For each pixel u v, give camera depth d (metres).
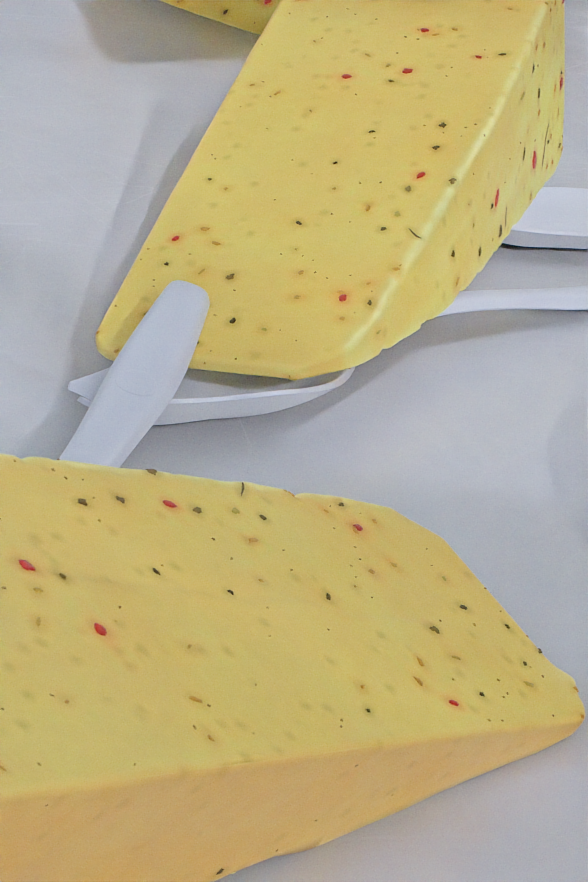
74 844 0.241
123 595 0.263
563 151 0.504
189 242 0.392
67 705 0.239
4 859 0.233
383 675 0.286
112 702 0.245
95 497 0.278
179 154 0.477
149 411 0.347
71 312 0.408
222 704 0.258
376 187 0.394
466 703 0.294
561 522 0.365
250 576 0.286
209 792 0.251
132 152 0.475
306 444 0.377
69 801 0.230
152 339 0.359
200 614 0.271
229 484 0.303
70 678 0.244
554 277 0.445
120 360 0.355
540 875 0.290
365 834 0.293
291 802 0.270
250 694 0.263
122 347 0.375
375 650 0.291
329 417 0.386
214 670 0.262
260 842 0.275
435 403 0.394
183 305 0.365
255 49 0.430
